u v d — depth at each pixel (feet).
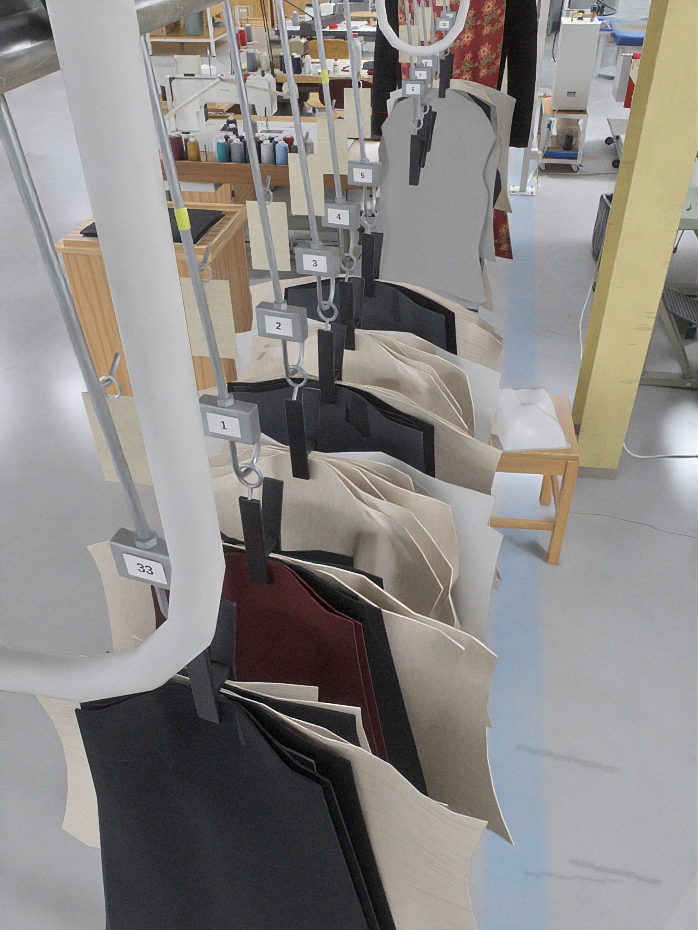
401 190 8.829
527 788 6.206
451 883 2.303
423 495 2.922
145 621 3.098
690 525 8.676
